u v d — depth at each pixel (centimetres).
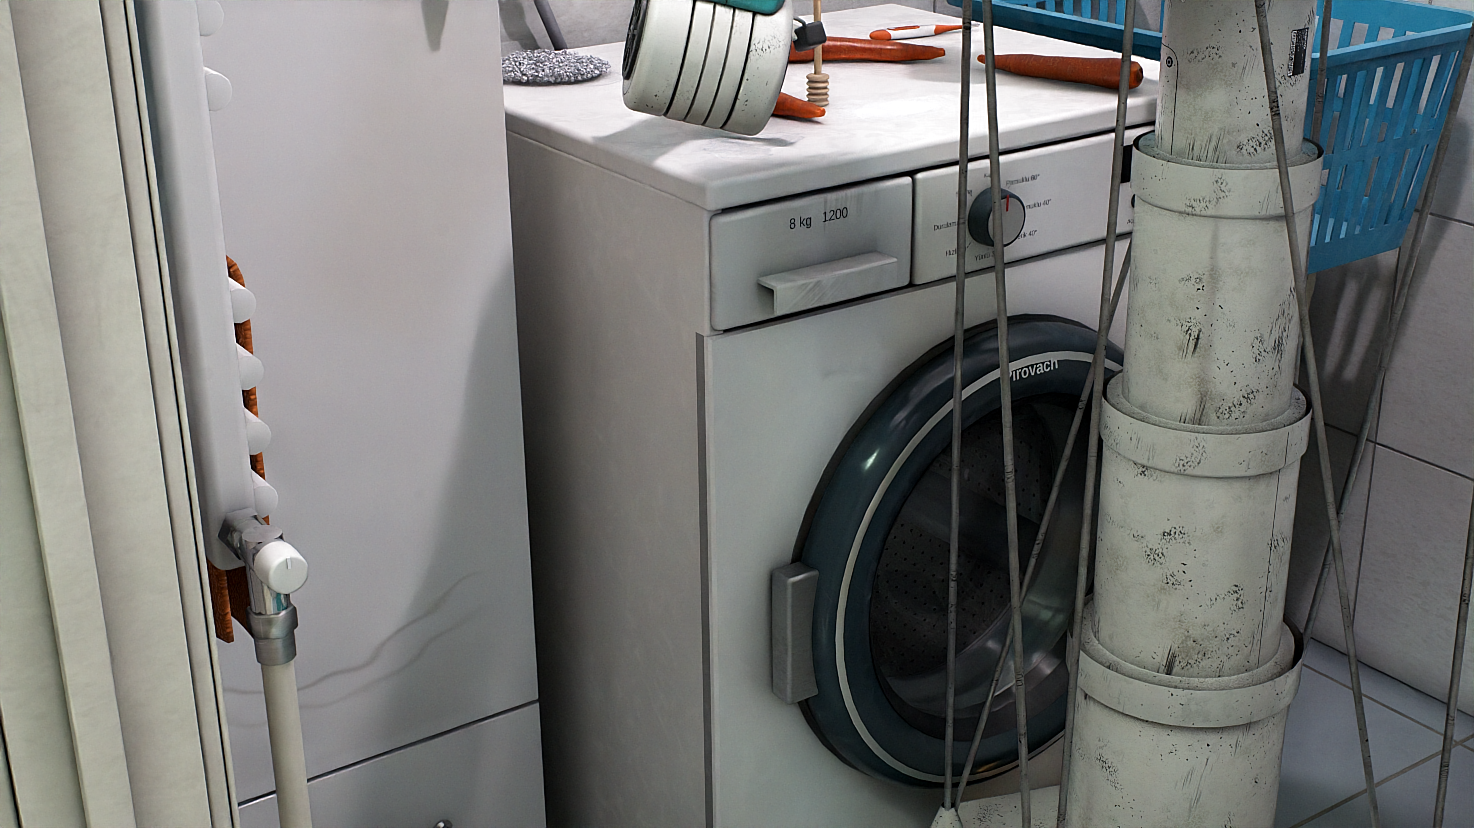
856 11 208.1
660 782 171.7
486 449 166.6
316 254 151.5
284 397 153.7
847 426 158.9
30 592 97.7
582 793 186.1
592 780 183.5
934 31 194.4
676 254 148.8
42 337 92.9
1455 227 216.9
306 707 163.9
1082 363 166.6
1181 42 123.7
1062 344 165.0
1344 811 212.4
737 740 162.6
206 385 110.7
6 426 94.3
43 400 93.9
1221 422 130.1
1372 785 131.1
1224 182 123.5
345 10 146.7
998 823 169.2
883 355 158.8
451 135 155.2
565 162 160.2
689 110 114.6
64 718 100.9
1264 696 136.2
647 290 153.7
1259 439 129.3
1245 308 127.0
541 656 186.8
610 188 155.0
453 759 174.9
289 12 144.2
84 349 95.4
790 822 169.6
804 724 166.8
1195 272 126.7
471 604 170.7
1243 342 127.9
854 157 150.3
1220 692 134.9
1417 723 229.5
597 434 166.5
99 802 102.4
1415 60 206.7
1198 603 134.2
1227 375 128.8
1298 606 249.6
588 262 160.8
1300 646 142.6
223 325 110.1
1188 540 132.6
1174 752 137.9
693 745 164.8
